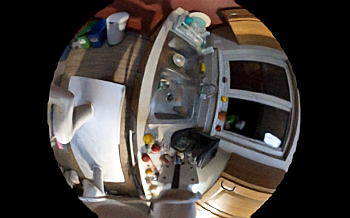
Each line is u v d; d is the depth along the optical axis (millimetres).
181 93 798
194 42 501
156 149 436
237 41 314
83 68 364
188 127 703
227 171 262
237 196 111
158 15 347
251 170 191
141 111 405
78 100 167
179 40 446
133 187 1326
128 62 899
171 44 511
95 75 593
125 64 879
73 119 84
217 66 596
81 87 167
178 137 577
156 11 260
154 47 343
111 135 357
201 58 624
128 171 1224
